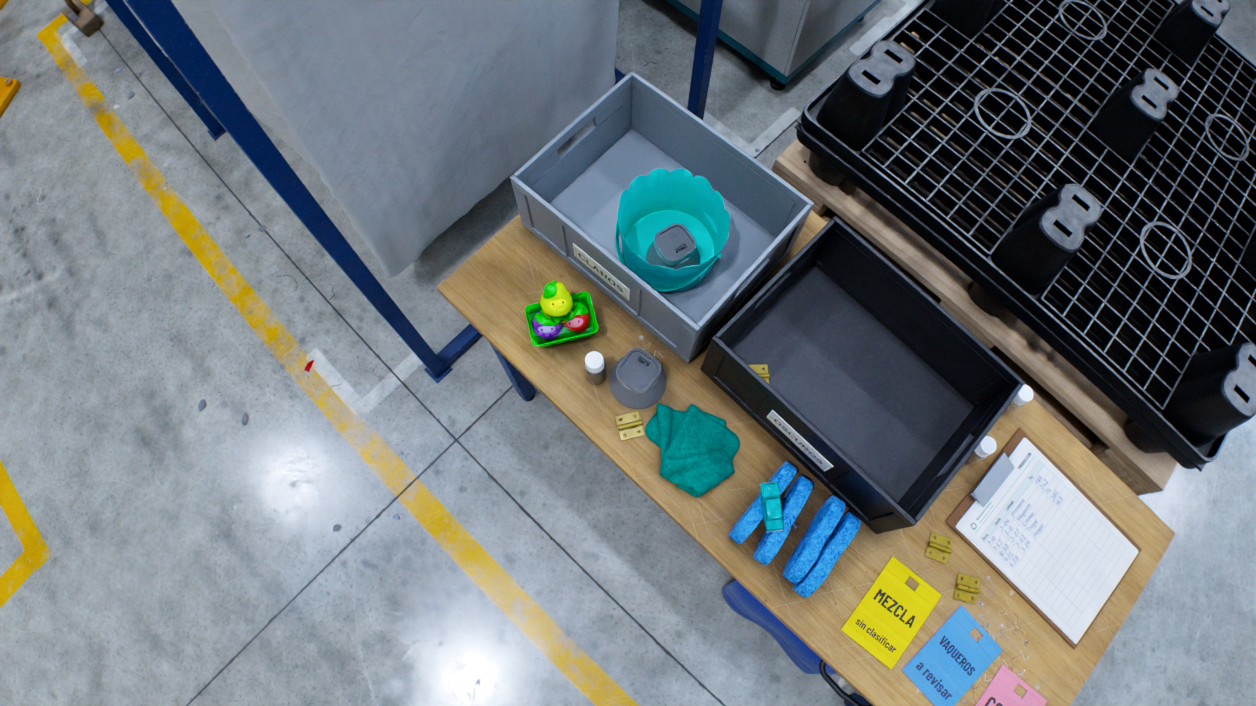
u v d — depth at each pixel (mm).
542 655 1752
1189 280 1295
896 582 1095
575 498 1884
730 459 1147
